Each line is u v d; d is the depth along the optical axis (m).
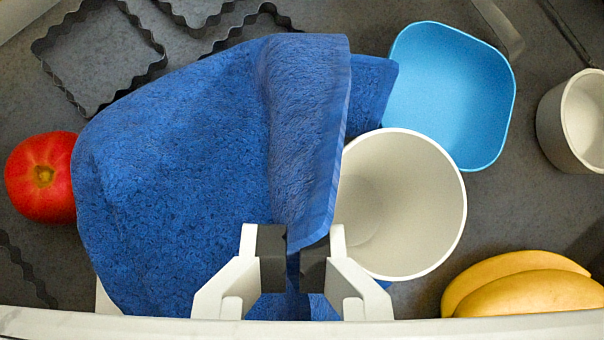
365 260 0.294
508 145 0.387
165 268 0.246
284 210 0.174
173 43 0.353
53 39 0.334
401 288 0.360
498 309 0.307
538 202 0.386
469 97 0.378
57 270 0.323
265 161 0.276
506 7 0.402
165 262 0.246
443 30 0.344
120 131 0.266
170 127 0.278
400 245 0.305
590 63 0.402
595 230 0.393
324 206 0.152
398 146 0.279
